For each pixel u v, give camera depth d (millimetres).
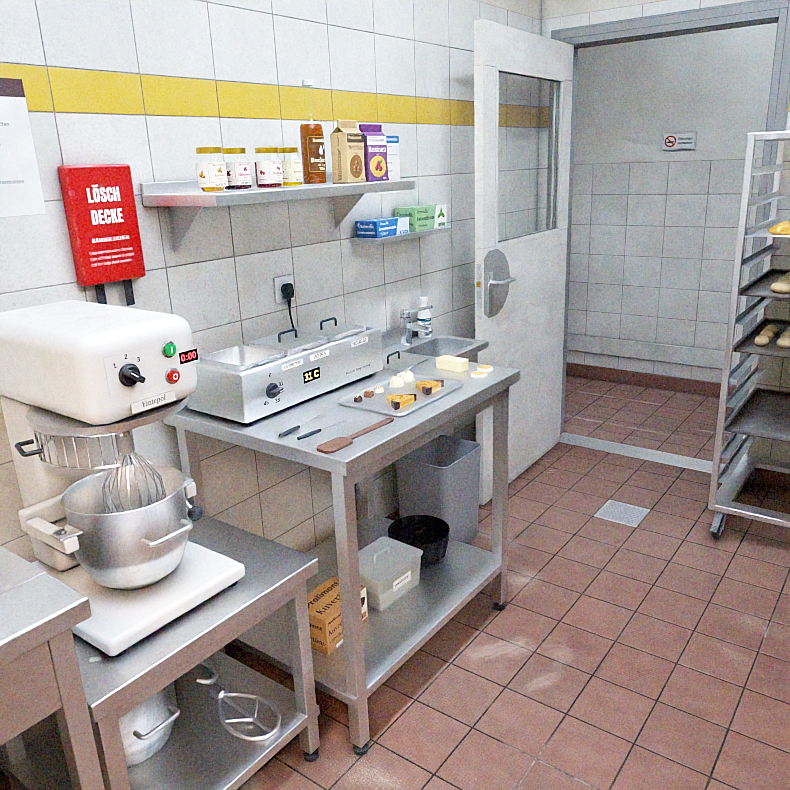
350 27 2448
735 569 2779
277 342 2117
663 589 2670
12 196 1643
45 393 1394
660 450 3916
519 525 3175
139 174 1894
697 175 4430
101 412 1328
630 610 2555
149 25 1852
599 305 5031
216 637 1549
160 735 1737
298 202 2378
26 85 1632
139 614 1504
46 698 1182
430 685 2229
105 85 1782
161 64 1897
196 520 1826
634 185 4671
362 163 2292
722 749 1947
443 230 2881
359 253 2671
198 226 2071
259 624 2228
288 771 1930
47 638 1118
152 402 1407
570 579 2756
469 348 2809
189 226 1938
